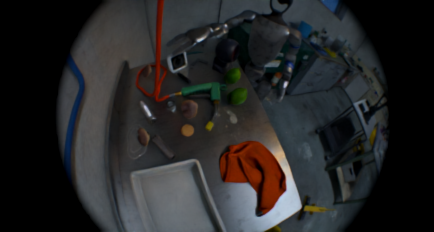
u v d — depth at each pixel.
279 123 1.518
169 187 0.282
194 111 0.381
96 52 0.204
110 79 0.317
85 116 0.175
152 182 0.278
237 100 0.405
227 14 0.972
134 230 0.182
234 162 0.336
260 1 0.866
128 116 0.362
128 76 0.451
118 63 0.374
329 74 1.443
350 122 1.381
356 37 1.308
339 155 1.393
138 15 0.521
